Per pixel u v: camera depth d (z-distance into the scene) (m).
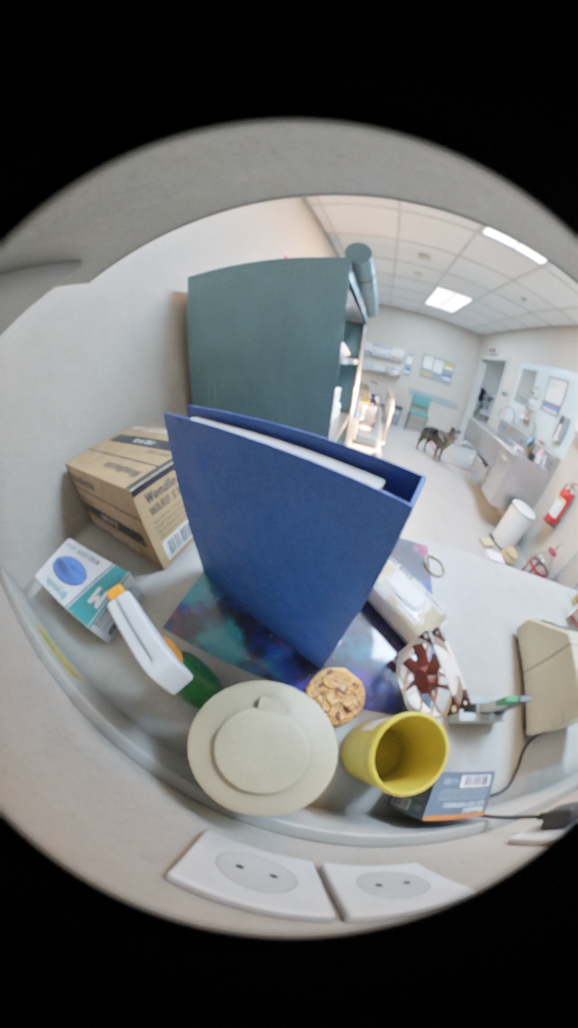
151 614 0.367
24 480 0.305
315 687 0.294
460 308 2.053
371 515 0.136
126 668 0.285
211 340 0.575
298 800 0.092
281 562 0.230
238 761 0.110
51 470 0.374
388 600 0.374
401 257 1.248
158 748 0.179
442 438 3.105
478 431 2.361
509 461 1.653
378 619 0.395
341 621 0.216
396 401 4.630
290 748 0.121
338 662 0.335
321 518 0.164
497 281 0.856
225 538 0.288
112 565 0.356
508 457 1.673
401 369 4.123
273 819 0.110
